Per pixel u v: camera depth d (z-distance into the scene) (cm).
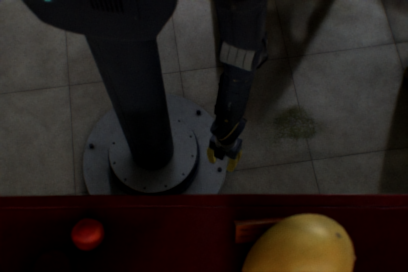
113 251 97.6
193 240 98.4
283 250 79.7
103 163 195.3
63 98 210.0
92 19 91.5
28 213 100.2
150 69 121.1
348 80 213.5
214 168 194.7
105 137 199.0
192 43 219.5
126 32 94.2
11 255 97.4
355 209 100.7
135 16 89.4
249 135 204.6
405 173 199.4
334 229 79.9
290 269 78.5
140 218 99.9
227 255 97.4
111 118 201.9
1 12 224.3
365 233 99.1
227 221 99.7
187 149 187.5
